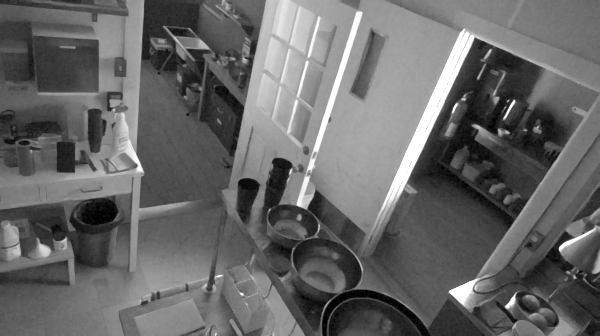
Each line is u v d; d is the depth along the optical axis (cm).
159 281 279.4
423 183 501.5
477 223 454.2
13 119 221.4
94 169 224.0
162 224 326.4
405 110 290.2
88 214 273.7
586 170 206.4
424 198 470.8
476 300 209.1
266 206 148.5
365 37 305.0
